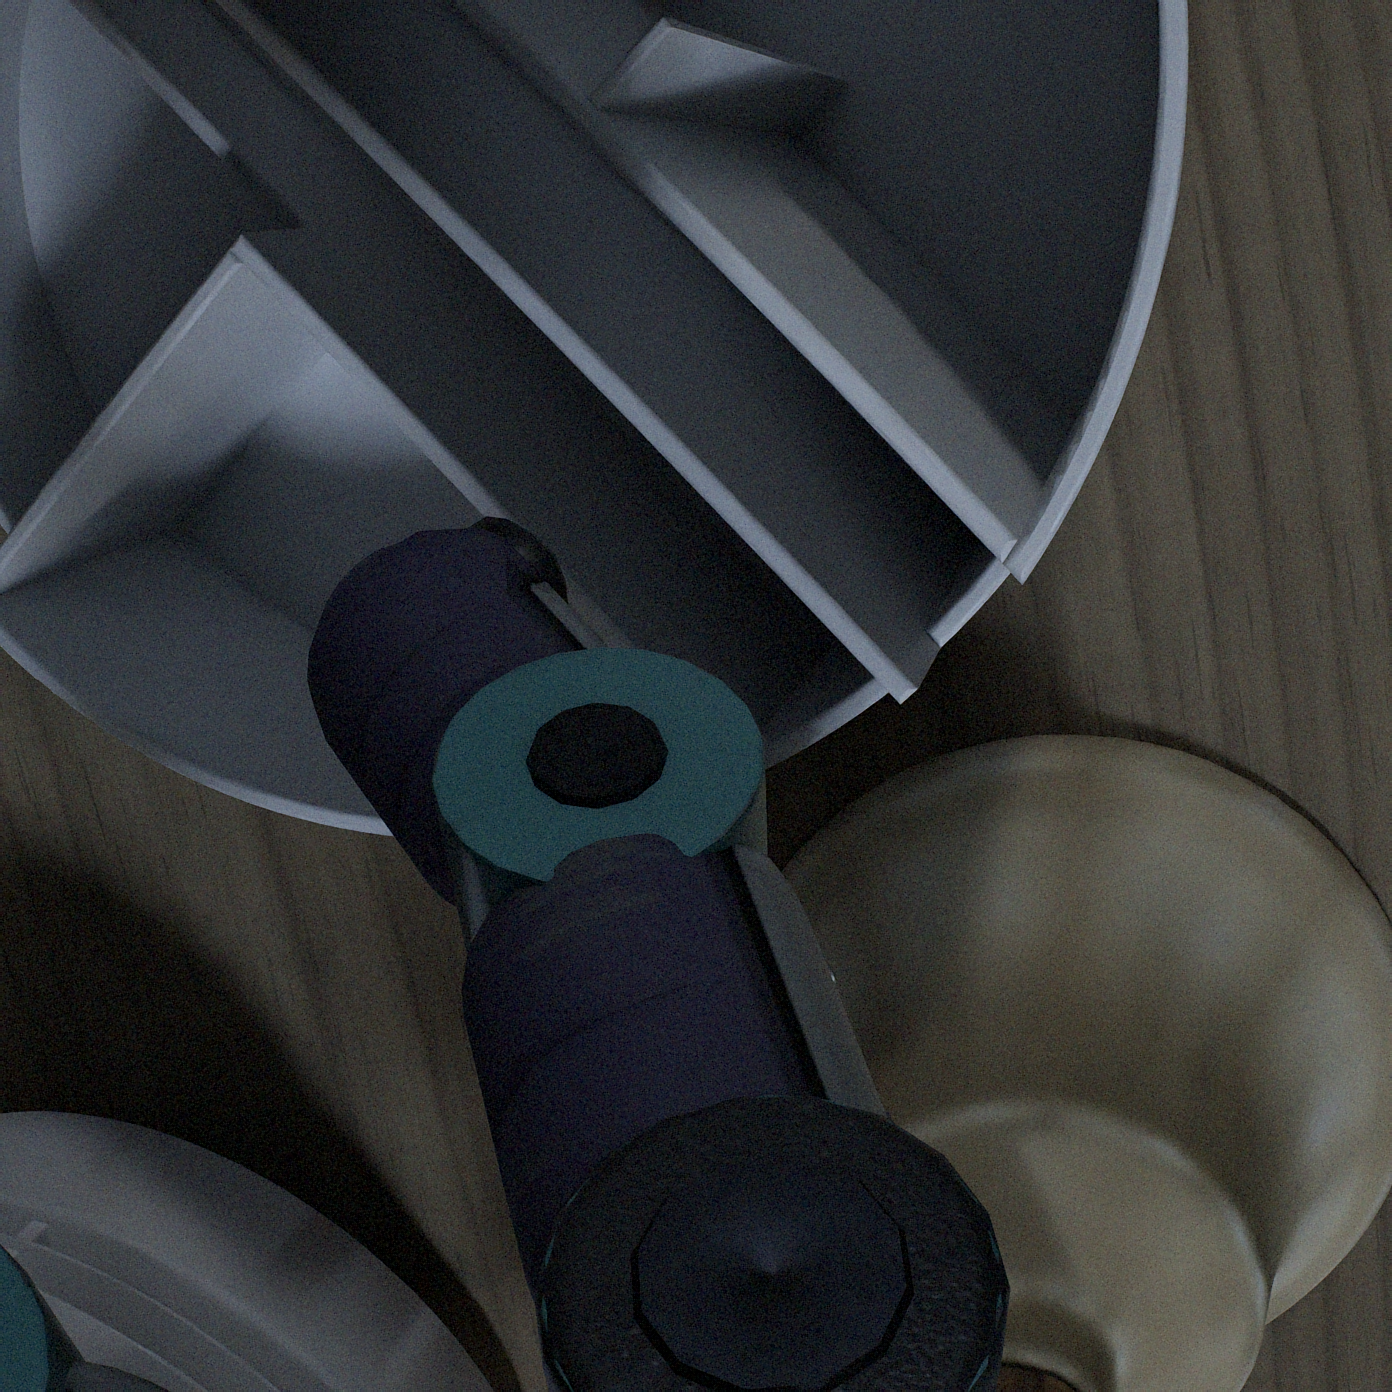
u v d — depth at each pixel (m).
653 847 0.082
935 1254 0.065
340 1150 0.245
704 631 0.182
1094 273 0.188
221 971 0.242
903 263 0.182
